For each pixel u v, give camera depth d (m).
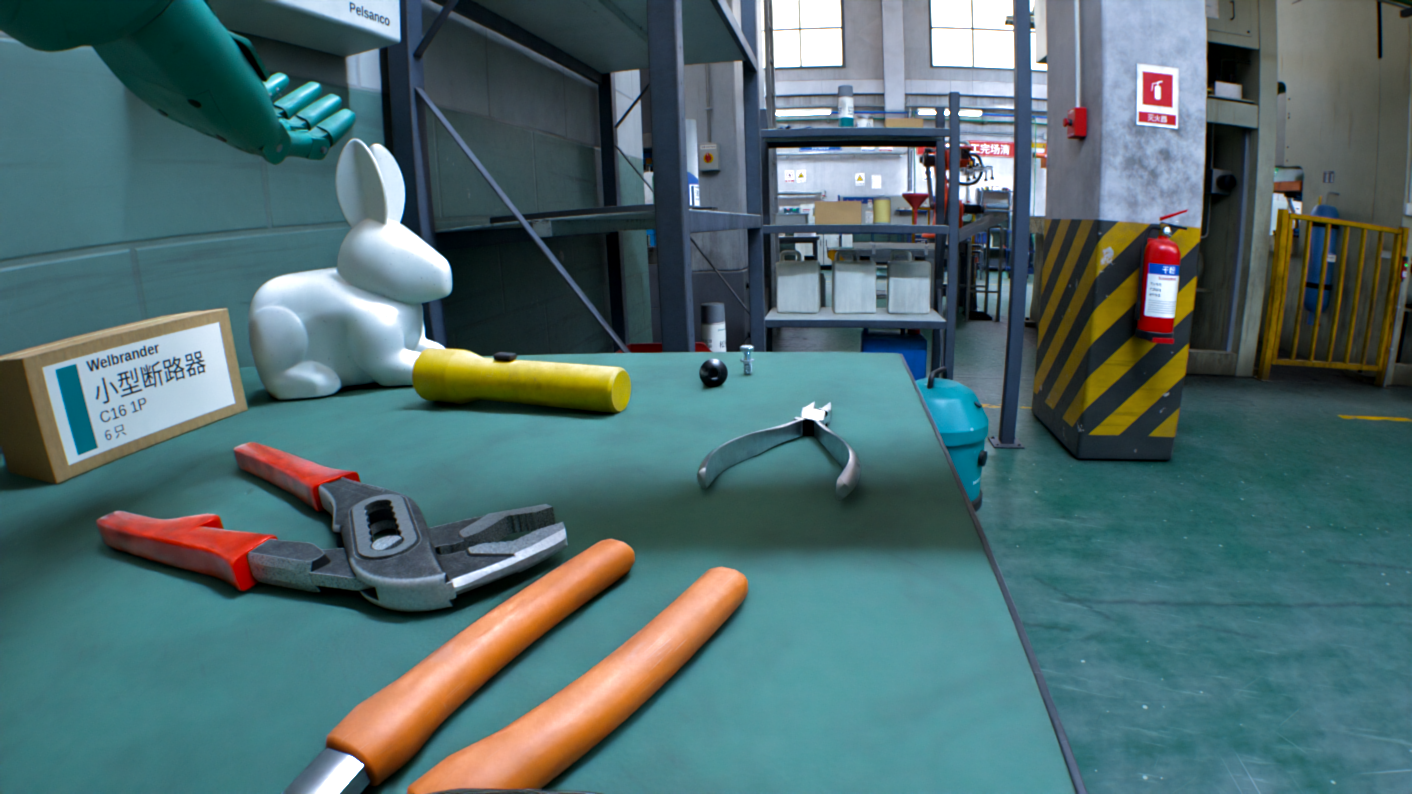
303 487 0.252
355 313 0.444
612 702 0.134
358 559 0.187
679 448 0.320
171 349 0.367
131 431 0.341
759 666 0.160
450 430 0.362
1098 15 2.052
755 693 0.150
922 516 0.239
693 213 0.920
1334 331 3.747
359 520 0.213
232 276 0.627
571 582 0.180
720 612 0.170
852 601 0.187
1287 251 3.643
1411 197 3.364
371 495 0.239
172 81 0.180
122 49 0.166
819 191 13.330
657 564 0.212
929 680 0.151
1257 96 3.448
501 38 1.179
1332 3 3.718
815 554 0.215
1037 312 5.938
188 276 0.566
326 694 0.146
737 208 4.586
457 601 0.190
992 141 12.602
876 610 0.182
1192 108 2.075
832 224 2.631
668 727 0.140
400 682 0.134
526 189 1.359
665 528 0.237
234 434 0.374
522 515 0.225
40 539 0.221
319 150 0.281
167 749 0.120
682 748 0.133
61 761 0.108
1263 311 5.413
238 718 0.133
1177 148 2.138
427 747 0.131
